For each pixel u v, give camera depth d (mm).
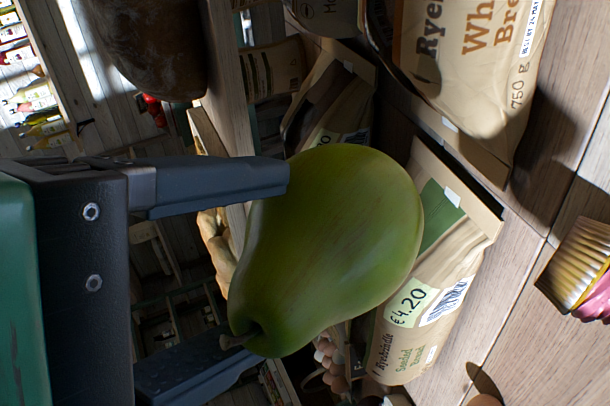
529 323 376
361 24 305
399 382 553
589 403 326
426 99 303
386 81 485
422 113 413
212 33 351
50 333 77
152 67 379
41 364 75
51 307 76
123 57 374
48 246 74
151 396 113
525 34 240
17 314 70
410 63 259
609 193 259
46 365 77
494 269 405
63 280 77
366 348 541
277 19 2584
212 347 141
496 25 224
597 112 251
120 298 89
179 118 2315
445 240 406
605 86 239
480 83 250
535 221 334
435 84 258
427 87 268
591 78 246
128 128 2642
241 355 141
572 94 264
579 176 279
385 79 486
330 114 523
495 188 369
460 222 398
